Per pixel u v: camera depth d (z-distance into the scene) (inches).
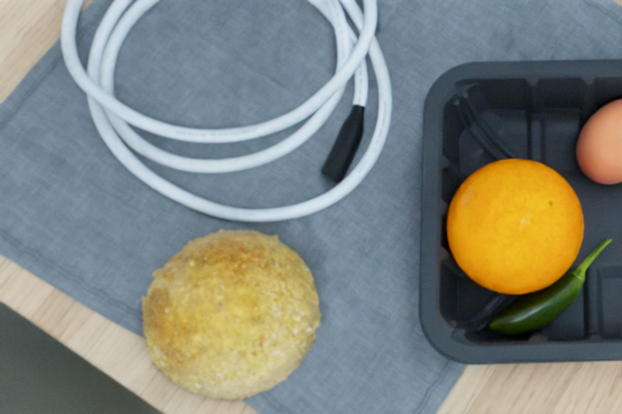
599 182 22.07
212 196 22.62
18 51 23.61
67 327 21.73
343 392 21.42
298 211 22.12
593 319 21.81
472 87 21.66
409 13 23.96
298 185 22.71
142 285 22.00
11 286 21.97
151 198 22.56
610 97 22.47
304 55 23.70
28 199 22.52
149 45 23.68
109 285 21.99
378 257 22.22
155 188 22.41
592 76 21.48
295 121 22.86
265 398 21.35
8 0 23.99
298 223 22.33
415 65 23.69
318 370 21.54
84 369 36.58
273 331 20.00
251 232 21.23
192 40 23.74
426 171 20.70
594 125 21.65
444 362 21.65
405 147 23.07
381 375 21.53
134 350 21.62
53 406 29.82
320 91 22.79
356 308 21.95
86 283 21.99
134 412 35.11
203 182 22.69
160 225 22.40
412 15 23.95
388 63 23.69
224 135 22.74
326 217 22.45
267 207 22.43
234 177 22.70
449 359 19.68
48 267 22.07
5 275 22.04
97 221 22.40
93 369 37.44
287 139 22.74
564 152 23.10
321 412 21.29
